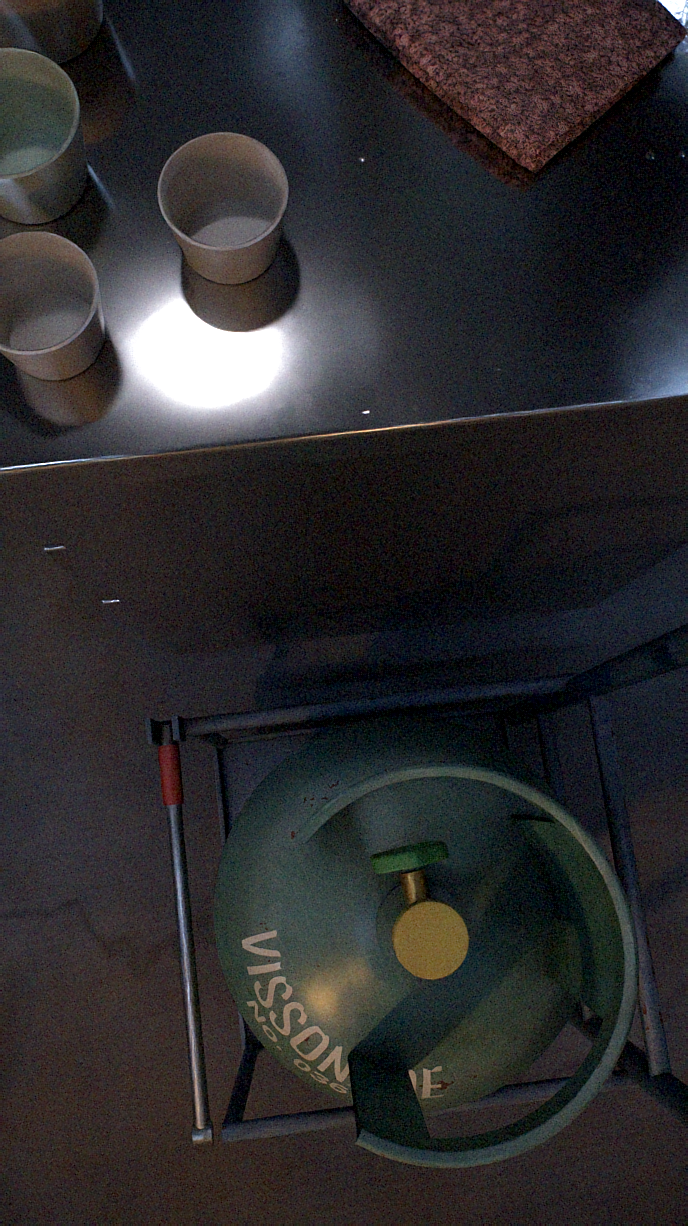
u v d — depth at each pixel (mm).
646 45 542
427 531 776
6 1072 1249
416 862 666
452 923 649
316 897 741
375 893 731
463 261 537
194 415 518
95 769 1320
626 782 1328
